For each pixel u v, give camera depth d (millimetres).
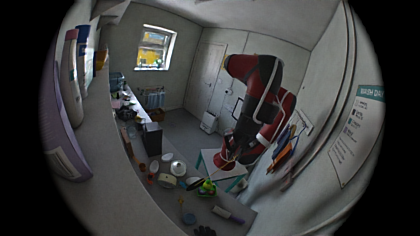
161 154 684
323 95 470
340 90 254
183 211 383
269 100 252
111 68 1276
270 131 505
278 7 648
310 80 921
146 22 1325
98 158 80
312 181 229
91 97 171
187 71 2808
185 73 2790
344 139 157
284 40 1407
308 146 437
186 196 472
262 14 954
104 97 198
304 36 892
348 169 82
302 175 329
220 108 2536
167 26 1695
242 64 283
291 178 392
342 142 163
